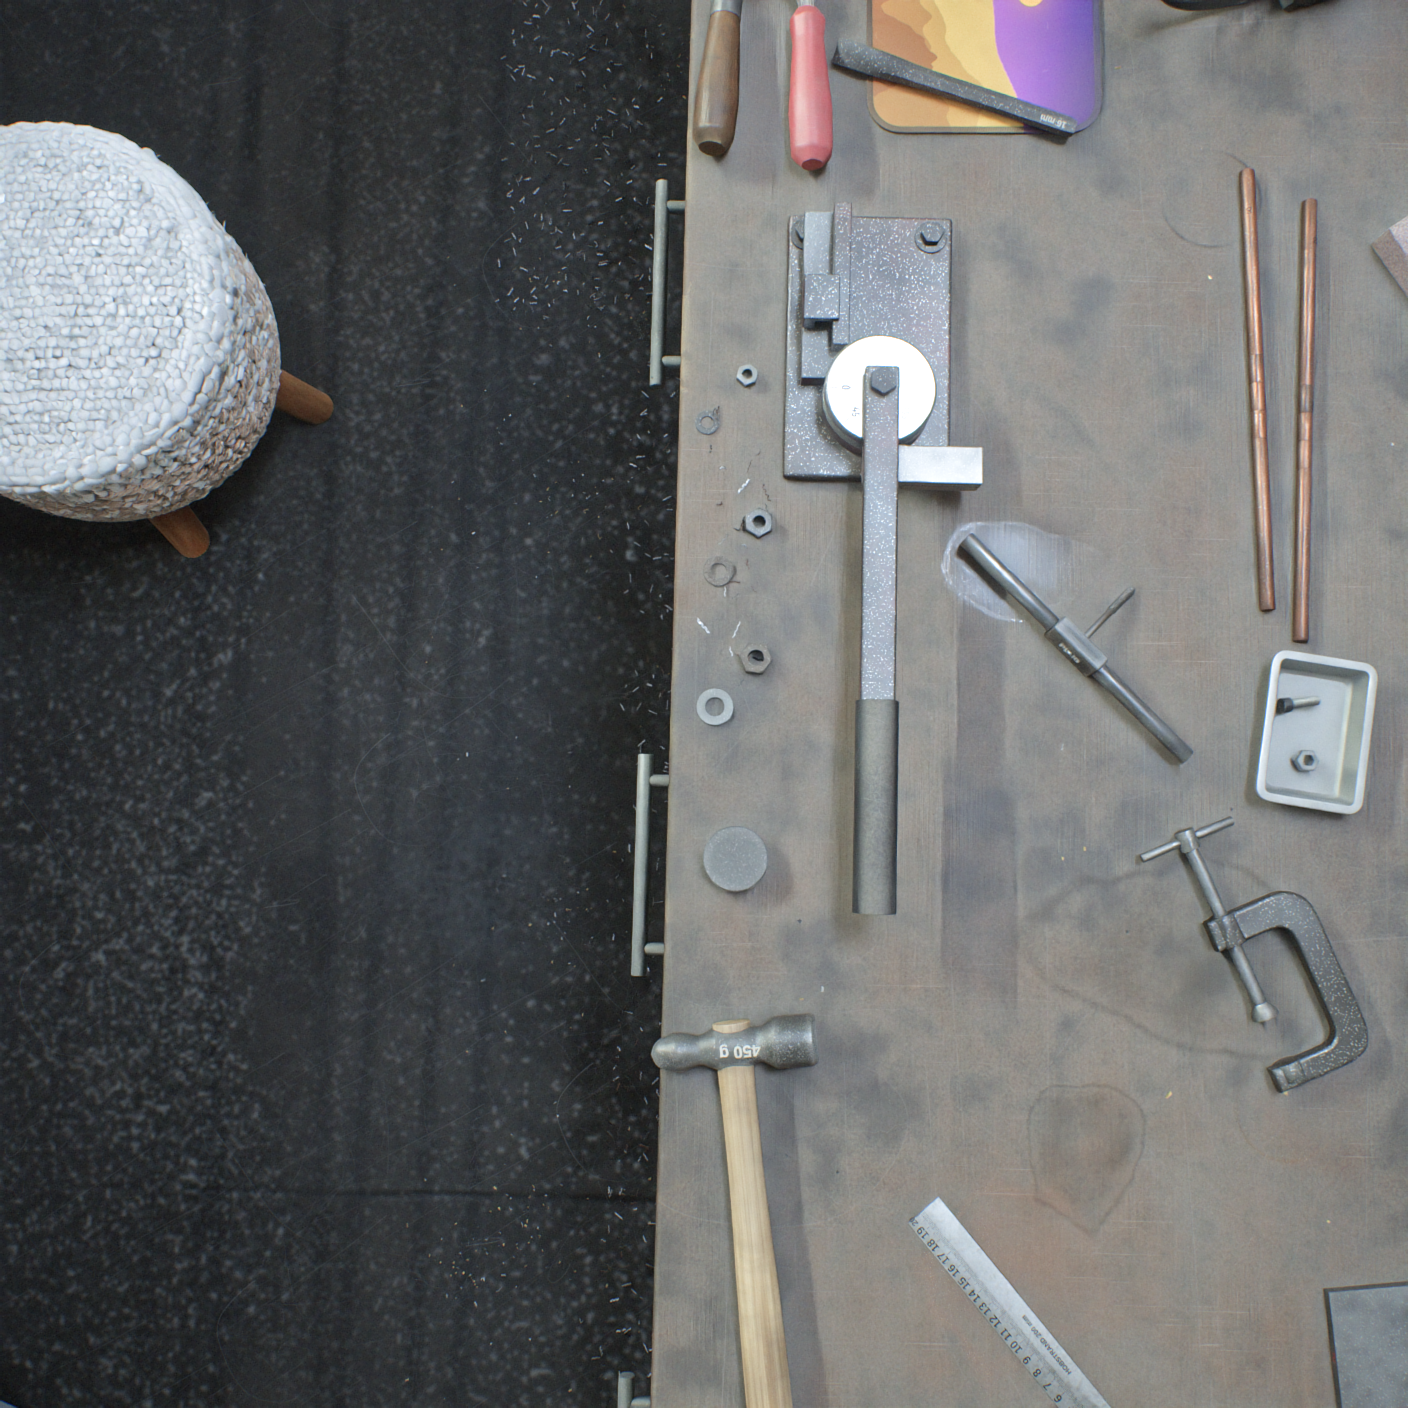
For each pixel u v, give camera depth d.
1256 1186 0.826
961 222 0.883
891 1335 0.818
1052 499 0.866
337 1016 1.681
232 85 1.793
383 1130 1.668
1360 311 0.878
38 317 1.316
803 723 0.852
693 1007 0.836
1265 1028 0.835
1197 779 0.849
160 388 1.339
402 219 1.776
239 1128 1.668
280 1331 1.646
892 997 0.837
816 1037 0.805
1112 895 0.843
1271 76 0.892
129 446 1.347
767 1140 0.829
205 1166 1.664
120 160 1.356
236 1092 1.672
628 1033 1.679
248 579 1.731
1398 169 0.886
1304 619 0.849
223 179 1.781
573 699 1.718
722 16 0.872
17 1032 1.678
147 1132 1.667
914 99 0.887
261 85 1.793
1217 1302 0.820
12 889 1.695
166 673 1.720
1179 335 0.876
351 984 1.684
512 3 1.804
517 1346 1.644
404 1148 1.666
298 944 1.689
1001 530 0.864
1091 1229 0.824
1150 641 0.857
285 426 1.750
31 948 1.688
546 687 1.719
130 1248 1.655
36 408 1.319
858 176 0.886
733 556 0.862
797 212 0.883
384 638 1.725
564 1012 1.681
